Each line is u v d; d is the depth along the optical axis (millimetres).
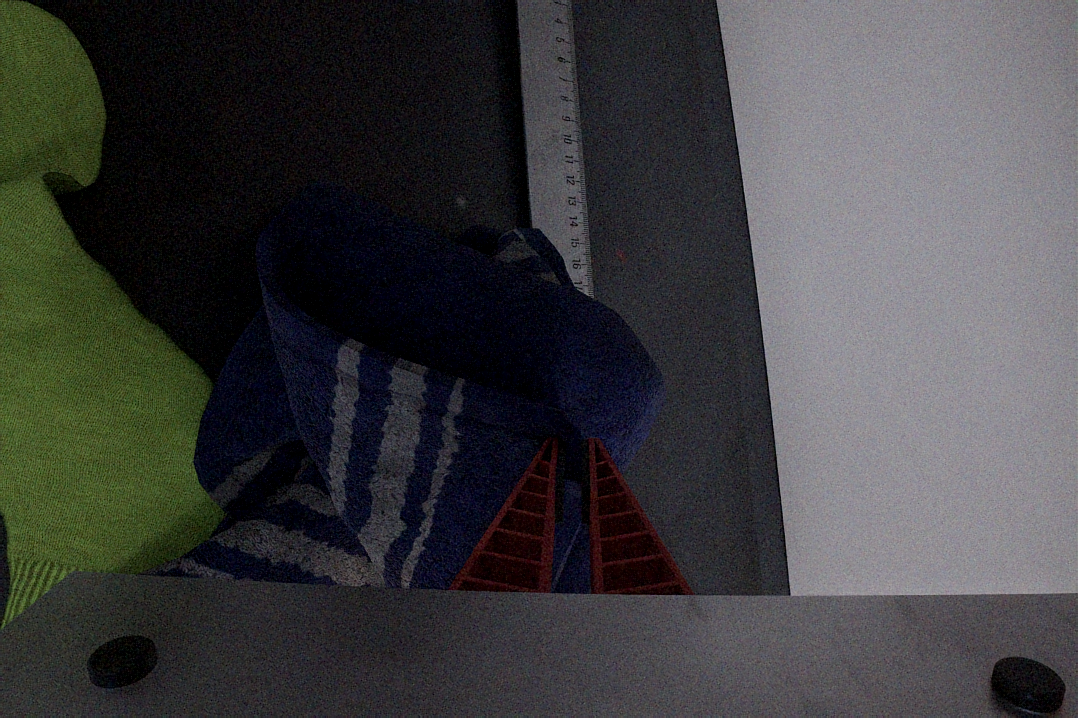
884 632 73
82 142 215
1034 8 308
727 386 407
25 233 185
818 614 76
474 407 199
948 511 350
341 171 274
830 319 397
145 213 228
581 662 69
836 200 391
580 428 242
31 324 201
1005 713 61
